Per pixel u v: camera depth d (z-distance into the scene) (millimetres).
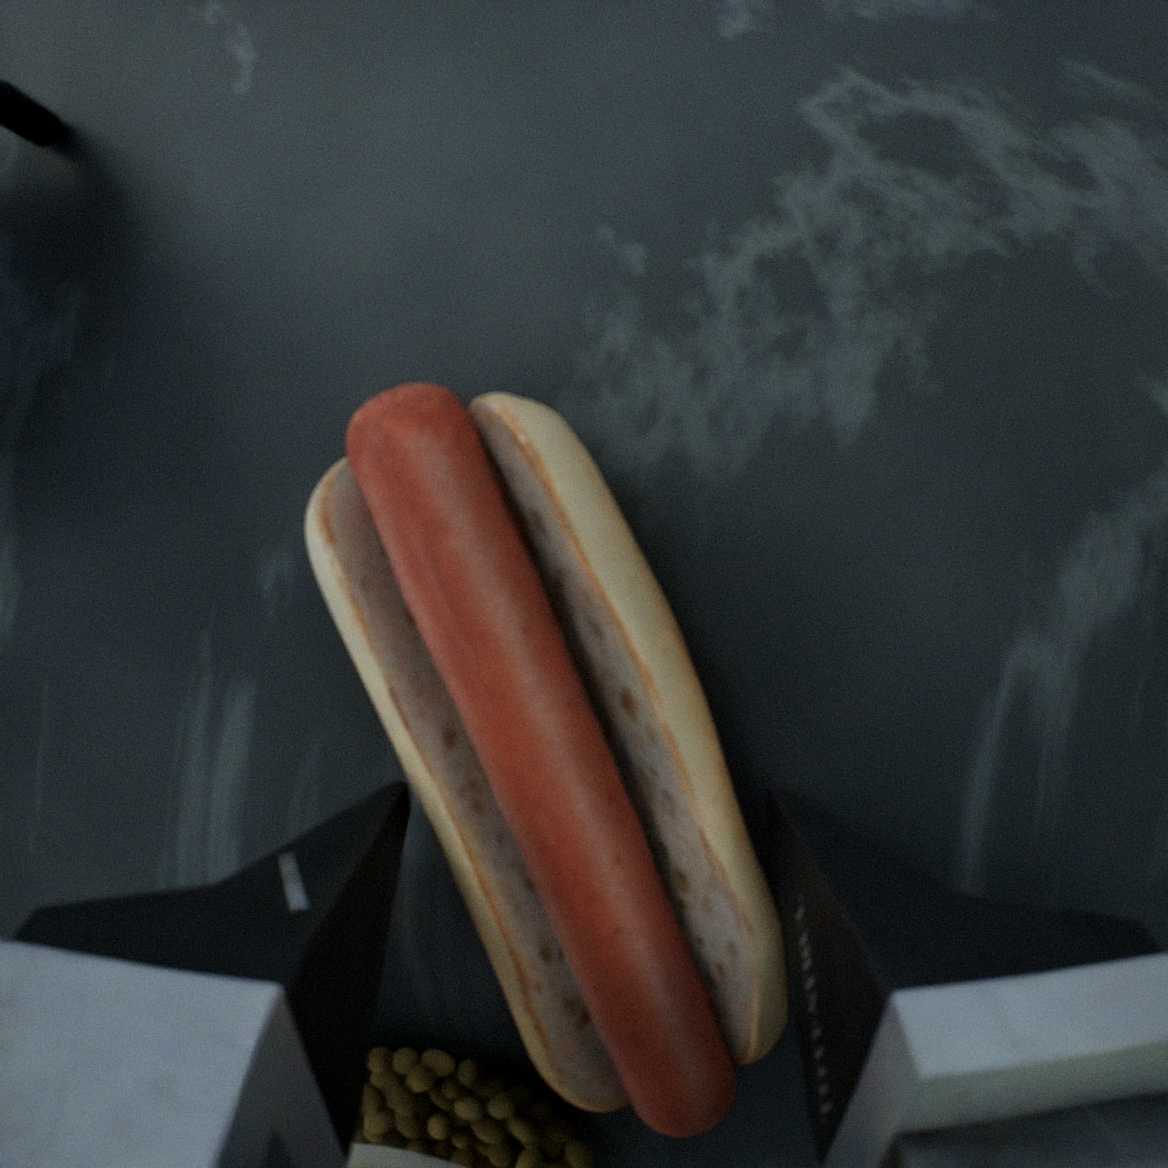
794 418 140
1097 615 143
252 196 137
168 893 91
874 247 135
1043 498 141
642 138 134
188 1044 65
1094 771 148
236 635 148
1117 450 139
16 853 157
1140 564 142
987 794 149
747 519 143
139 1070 62
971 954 80
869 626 145
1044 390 138
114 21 131
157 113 134
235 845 154
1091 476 140
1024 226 133
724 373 139
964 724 147
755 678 147
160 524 146
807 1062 100
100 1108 57
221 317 140
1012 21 127
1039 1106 67
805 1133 161
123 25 131
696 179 135
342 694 149
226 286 139
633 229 136
